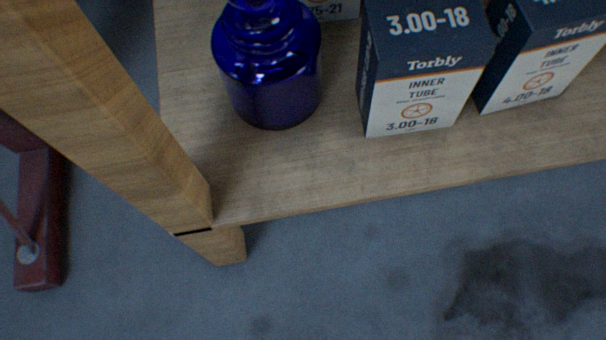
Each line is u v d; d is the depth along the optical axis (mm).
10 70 206
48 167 713
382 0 399
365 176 502
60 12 215
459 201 714
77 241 713
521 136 512
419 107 464
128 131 282
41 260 659
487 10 445
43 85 221
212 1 594
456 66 401
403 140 515
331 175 504
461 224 701
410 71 398
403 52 380
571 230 691
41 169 710
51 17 206
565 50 429
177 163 384
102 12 869
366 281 677
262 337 654
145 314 671
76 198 739
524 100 517
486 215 704
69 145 279
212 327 662
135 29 852
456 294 665
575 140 508
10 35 186
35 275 652
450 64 397
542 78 474
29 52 198
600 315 647
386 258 687
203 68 558
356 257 689
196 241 536
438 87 432
